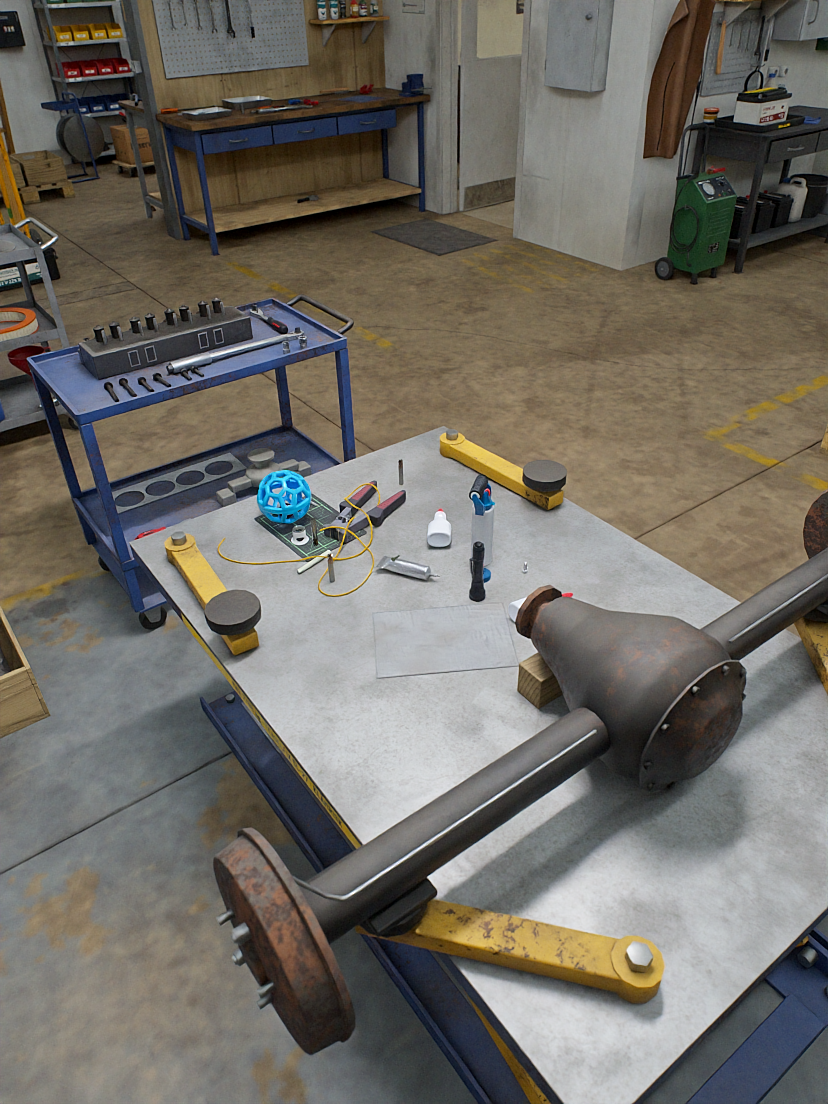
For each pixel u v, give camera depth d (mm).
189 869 1978
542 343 4608
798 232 5725
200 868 1979
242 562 1863
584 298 5195
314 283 5551
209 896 1919
